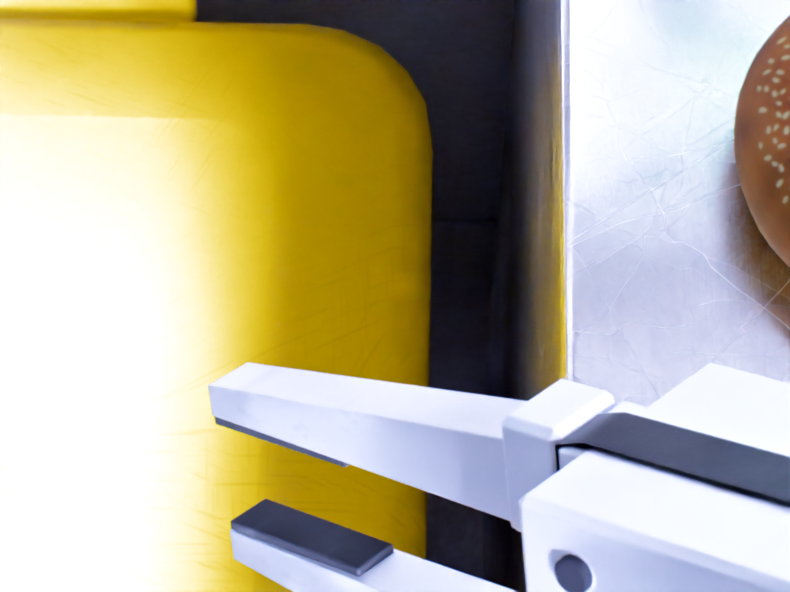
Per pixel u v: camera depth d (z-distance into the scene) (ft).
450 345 4.638
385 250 2.950
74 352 2.854
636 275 1.951
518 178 3.086
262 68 3.067
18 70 3.062
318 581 1.359
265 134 3.003
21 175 2.971
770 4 2.079
